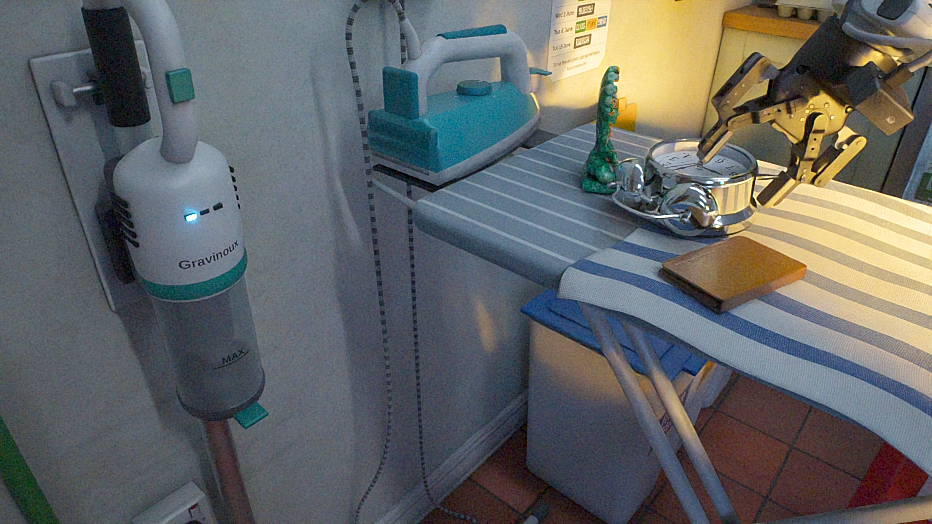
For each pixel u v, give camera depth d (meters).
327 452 0.987
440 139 0.650
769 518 1.301
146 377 0.681
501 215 0.599
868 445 1.480
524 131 0.799
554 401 1.236
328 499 1.035
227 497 0.755
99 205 0.561
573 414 1.212
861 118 1.558
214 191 0.482
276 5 0.643
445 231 0.588
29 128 0.506
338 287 0.872
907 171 1.530
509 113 0.754
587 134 0.808
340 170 0.797
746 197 0.556
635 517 1.305
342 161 0.794
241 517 0.782
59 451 0.628
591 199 0.634
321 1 0.684
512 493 1.357
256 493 0.890
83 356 0.614
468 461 1.372
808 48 0.517
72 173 0.539
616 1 1.189
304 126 0.728
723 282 0.471
